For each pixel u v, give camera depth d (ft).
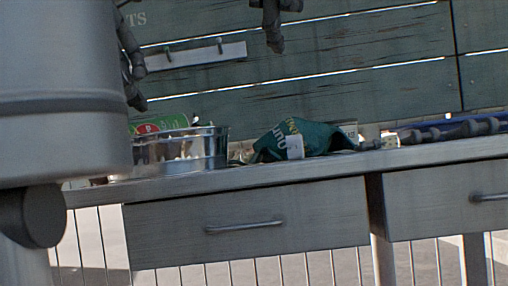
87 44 2.288
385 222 3.783
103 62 2.369
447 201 3.694
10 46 2.094
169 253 3.979
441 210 3.704
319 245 3.833
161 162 4.170
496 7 5.351
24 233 2.457
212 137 4.260
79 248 6.470
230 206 3.894
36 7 2.137
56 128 2.174
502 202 3.645
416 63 5.500
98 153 2.300
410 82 5.523
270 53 5.690
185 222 3.945
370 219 4.263
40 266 2.588
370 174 4.071
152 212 3.971
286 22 5.647
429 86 5.501
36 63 2.135
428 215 3.718
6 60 2.090
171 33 5.805
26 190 2.452
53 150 2.166
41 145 2.144
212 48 5.735
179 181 3.836
